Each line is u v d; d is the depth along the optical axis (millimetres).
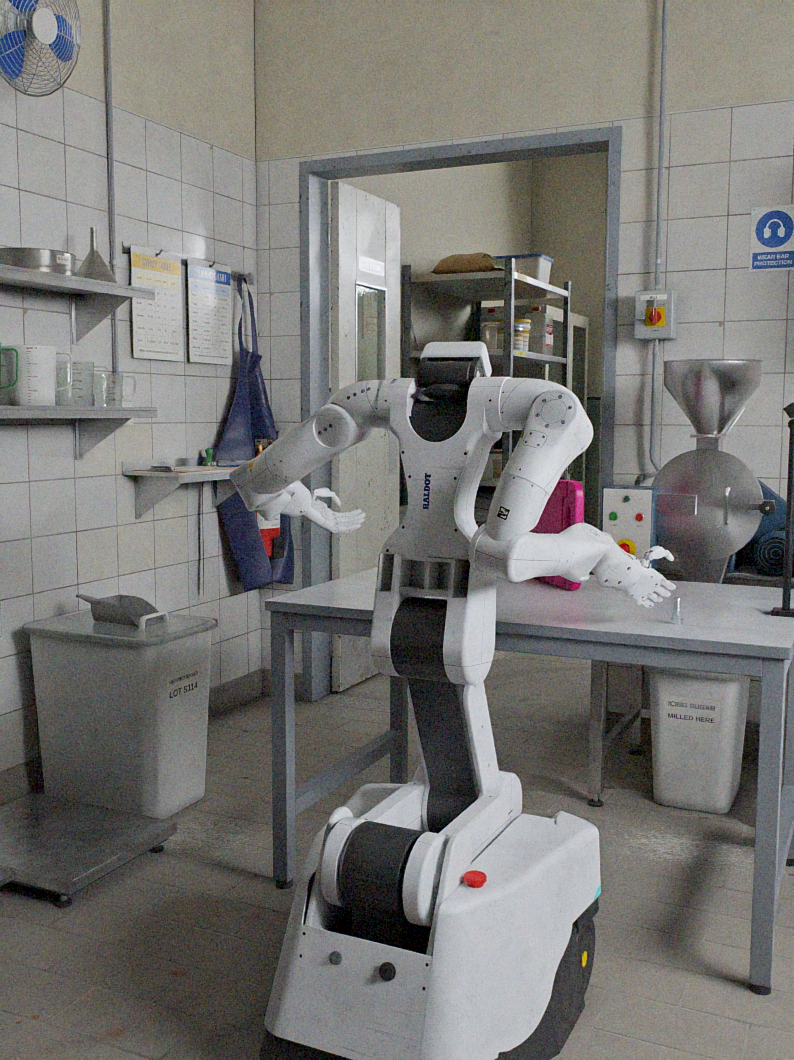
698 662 2193
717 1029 2083
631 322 3712
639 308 3607
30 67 3183
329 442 2102
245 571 4164
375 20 4016
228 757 3714
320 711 4290
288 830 2672
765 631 2260
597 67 3680
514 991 1843
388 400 2023
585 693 4579
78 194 3389
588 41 3685
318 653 4455
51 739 3212
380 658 1995
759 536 3409
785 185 3457
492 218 6760
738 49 3481
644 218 3659
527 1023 1852
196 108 3927
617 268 3711
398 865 1810
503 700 4463
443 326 6129
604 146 3769
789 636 2210
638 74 3624
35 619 3311
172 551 3924
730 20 3483
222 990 2217
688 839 3012
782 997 2198
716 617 2414
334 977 1833
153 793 3092
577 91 3718
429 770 2150
